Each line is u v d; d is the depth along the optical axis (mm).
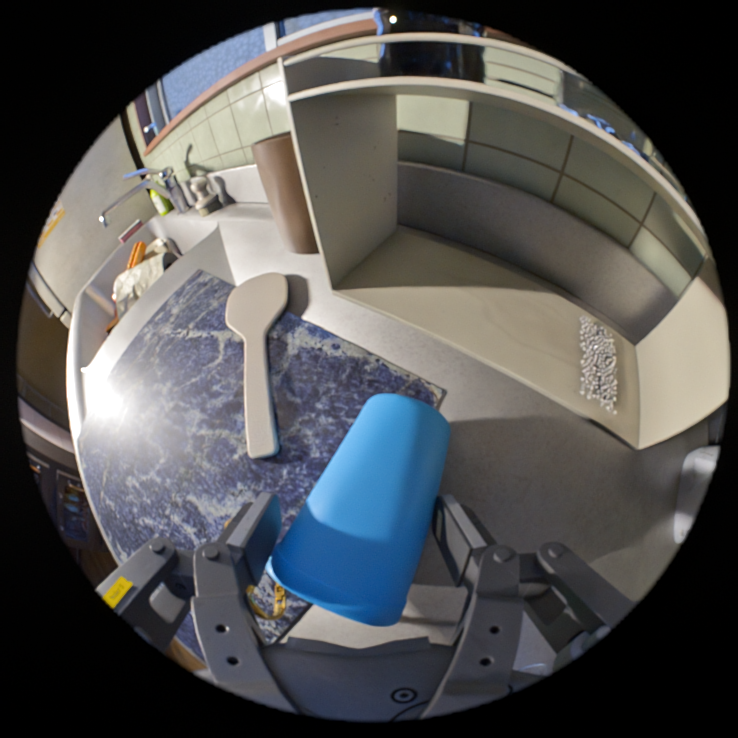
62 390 630
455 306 192
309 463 141
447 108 134
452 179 189
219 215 368
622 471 113
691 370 66
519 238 200
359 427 106
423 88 59
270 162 152
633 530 83
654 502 86
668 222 66
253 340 184
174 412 161
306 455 144
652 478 99
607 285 165
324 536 72
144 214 562
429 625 85
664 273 106
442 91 62
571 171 120
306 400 163
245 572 51
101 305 478
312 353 182
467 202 202
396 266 221
